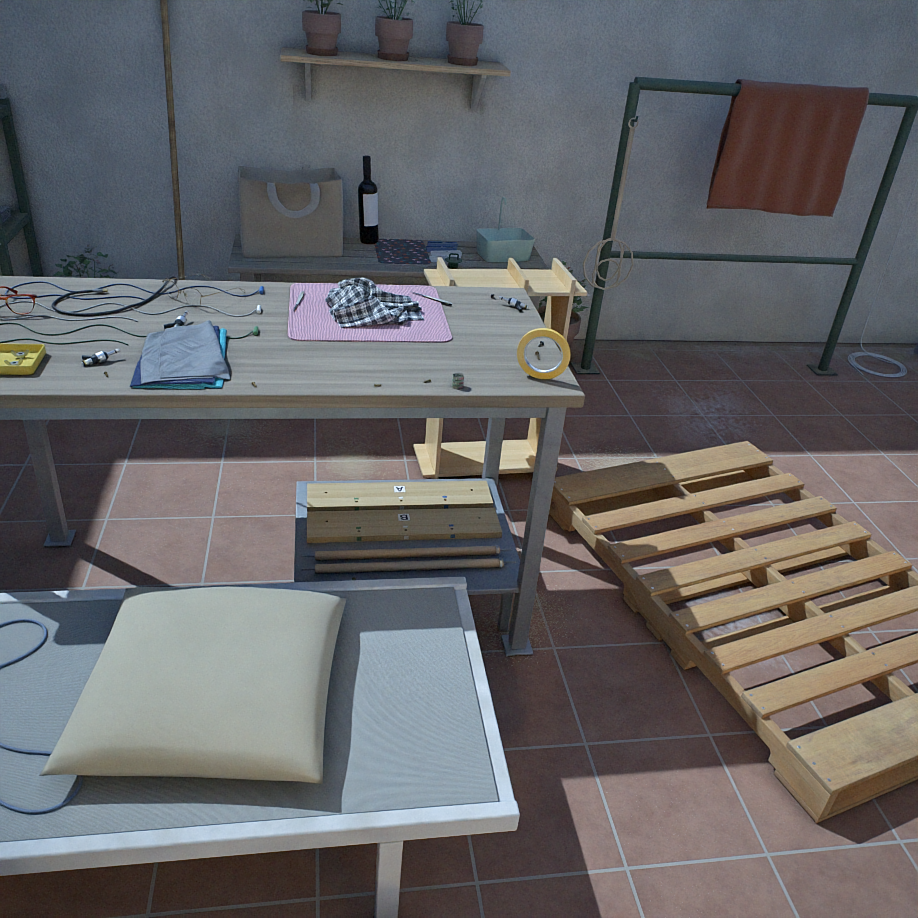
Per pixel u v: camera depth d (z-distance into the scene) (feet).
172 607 5.090
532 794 5.846
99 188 10.427
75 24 9.457
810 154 10.410
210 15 9.603
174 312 6.215
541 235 11.599
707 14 10.381
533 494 6.180
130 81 9.844
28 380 5.183
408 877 5.265
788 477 8.990
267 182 9.645
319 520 7.103
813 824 5.826
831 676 6.532
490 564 6.806
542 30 10.202
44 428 7.121
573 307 12.262
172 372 5.301
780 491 8.799
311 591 5.876
